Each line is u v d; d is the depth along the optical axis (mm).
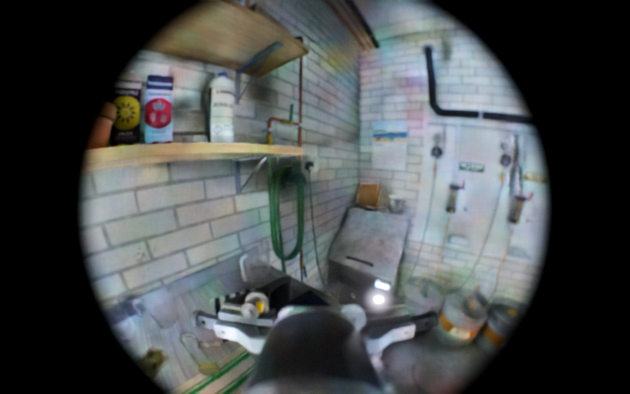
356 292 138
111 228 278
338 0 648
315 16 710
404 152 1252
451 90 899
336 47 946
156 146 204
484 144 847
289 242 914
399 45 1005
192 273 485
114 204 281
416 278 1340
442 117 991
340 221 1401
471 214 1004
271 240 742
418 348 942
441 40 797
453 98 910
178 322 341
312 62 790
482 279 999
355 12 730
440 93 960
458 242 1017
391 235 1090
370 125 1381
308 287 553
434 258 1258
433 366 768
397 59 1061
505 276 866
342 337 58
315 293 524
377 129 1340
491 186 874
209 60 378
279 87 664
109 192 268
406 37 945
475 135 874
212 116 379
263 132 639
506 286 861
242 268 502
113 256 283
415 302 1037
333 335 58
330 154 1102
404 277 1461
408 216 1173
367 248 1121
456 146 983
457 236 1097
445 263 1204
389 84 1174
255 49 370
